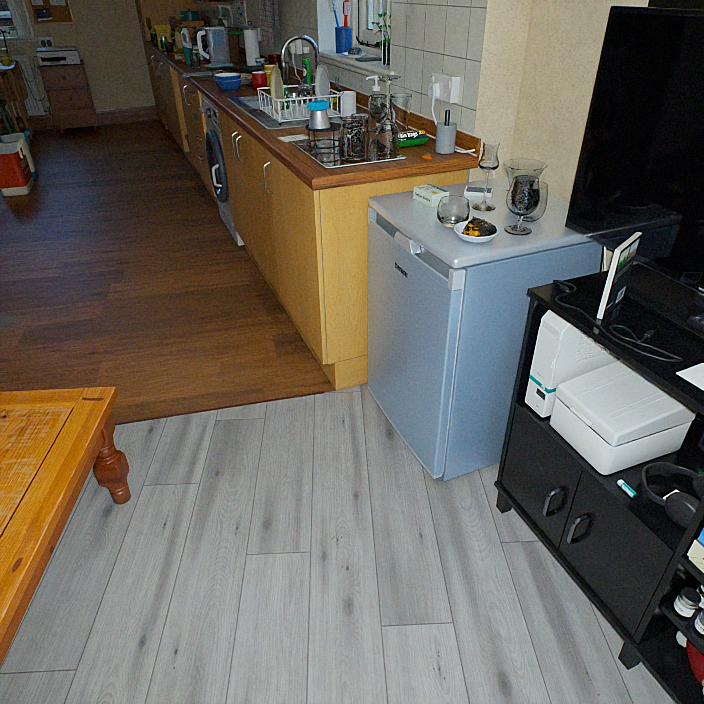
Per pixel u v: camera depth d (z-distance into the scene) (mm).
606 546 1337
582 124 1706
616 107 1317
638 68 1240
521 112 1945
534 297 1355
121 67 6503
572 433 1380
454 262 1405
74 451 1439
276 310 2891
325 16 3021
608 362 1470
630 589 1292
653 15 1180
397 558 1646
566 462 1406
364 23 3030
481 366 1642
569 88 1721
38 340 2672
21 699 1332
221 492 1865
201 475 1931
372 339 2066
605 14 1543
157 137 6140
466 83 1918
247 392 2317
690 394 1017
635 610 1293
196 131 4037
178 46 4977
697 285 1225
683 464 1343
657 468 1300
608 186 1391
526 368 1498
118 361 2517
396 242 1669
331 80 3020
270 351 2572
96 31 6237
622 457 1295
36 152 5651
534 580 1581
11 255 3513
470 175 2028
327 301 2066
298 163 1891
